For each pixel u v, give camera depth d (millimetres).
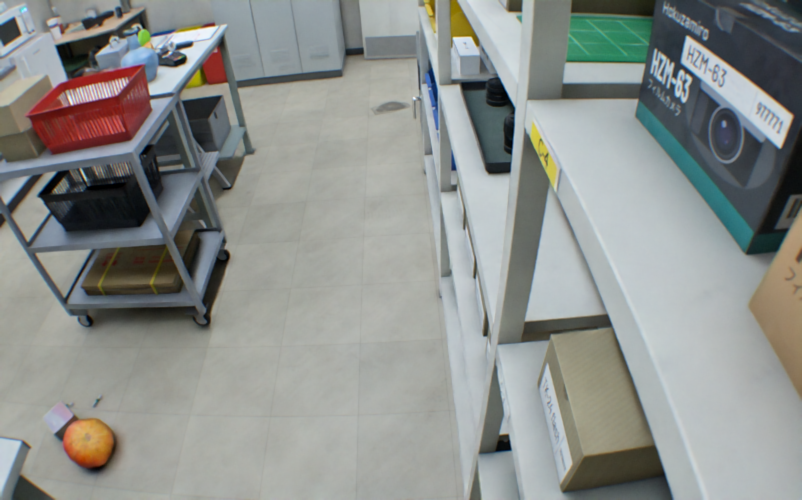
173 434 1565
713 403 204
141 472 1453
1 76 2513
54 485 1399
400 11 3676
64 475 1431
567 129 403
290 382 1714
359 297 2002
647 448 454
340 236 2297
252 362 1789
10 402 1658
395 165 2715
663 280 267
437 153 1807
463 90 1324
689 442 192
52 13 3636
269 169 2788
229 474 1451
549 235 866
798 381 199
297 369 1755
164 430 1577
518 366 668
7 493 594
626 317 261
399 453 1484
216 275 2157
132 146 1434
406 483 1406
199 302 1815
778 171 237
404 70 3741
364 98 3398
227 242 2176
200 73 3823
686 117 331
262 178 2722
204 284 1877
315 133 3064
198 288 1876
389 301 1975
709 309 247
